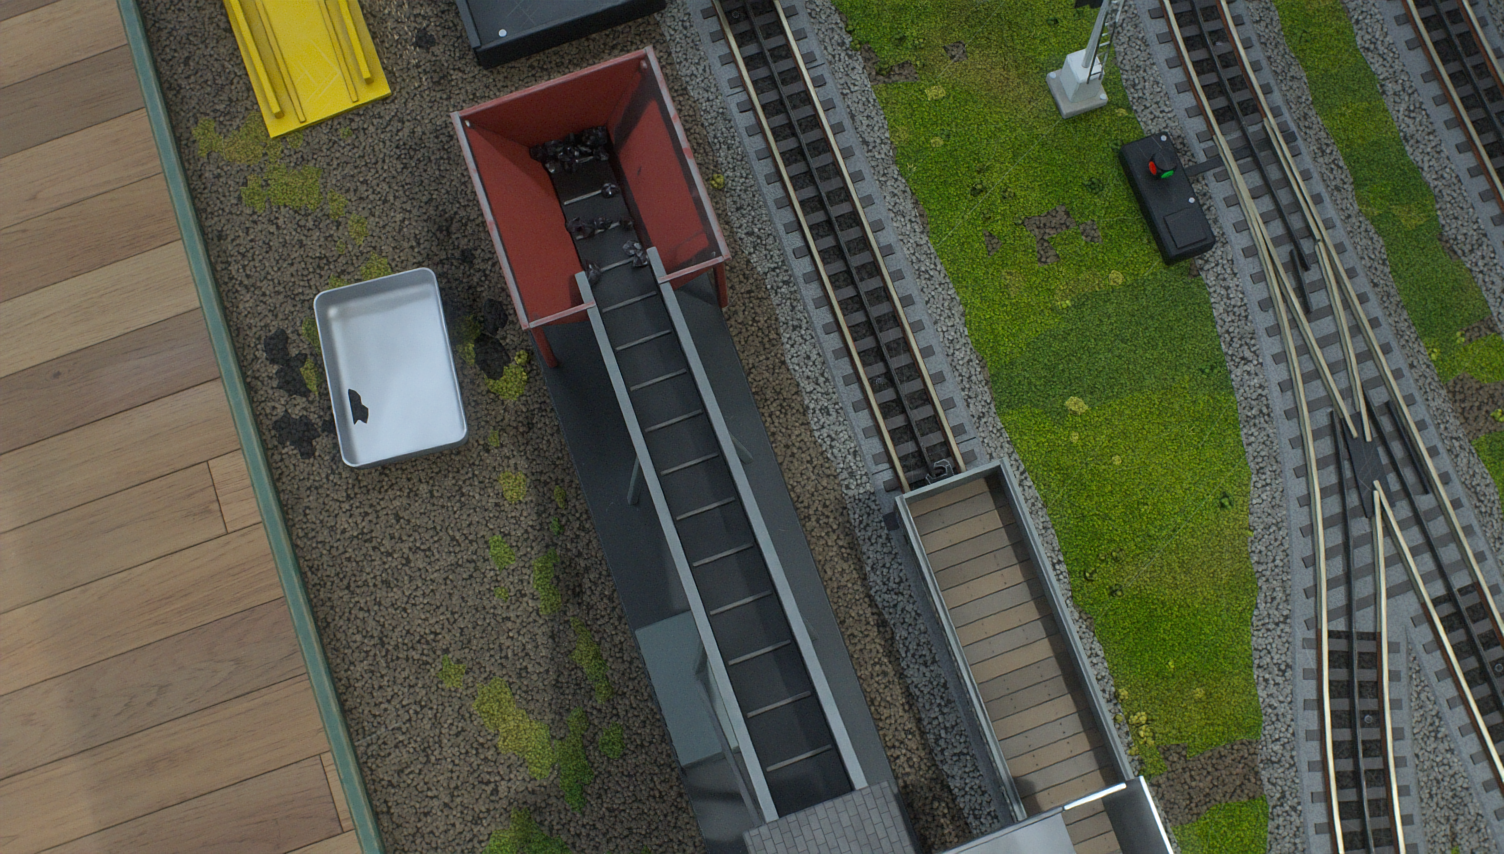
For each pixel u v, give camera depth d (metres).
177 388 1.908
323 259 1.095
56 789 1.801
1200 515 1.048
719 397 1.064
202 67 1.129
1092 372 1.071
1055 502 1.051
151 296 1.934
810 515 1.051
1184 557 1.042
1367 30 1.122
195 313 1.929
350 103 1.117
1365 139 1.107
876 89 1.119
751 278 1.089
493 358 1.076
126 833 1.789
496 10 1.132
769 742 0.837
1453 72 1.107
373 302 1.086
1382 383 1.057
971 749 1.009
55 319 1.929
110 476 1.884
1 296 1.937
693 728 0.977
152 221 1.957
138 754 1.809
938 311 1.077
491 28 1.129
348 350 1.078
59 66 2.006
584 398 1.065
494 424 1.068
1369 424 1.048
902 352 1.067
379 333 1.081
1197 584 1.038
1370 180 1.100
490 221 0.995
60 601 1.851
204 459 1.887
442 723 1.023
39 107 1.994
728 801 1.004
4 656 1.836
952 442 1.045
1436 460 1.046
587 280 0.996
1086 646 1.027
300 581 1.035
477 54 1.110
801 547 1.041
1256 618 1.031
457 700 1.026
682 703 0.980
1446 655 1.014
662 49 1.128
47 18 2.022
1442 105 1.103
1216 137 1.096
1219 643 1.029
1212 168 1.092
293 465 1.063
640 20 1.133
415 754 1.019
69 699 1.824
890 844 0.751
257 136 1.115
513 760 1.017
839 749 0.806
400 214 1.102
